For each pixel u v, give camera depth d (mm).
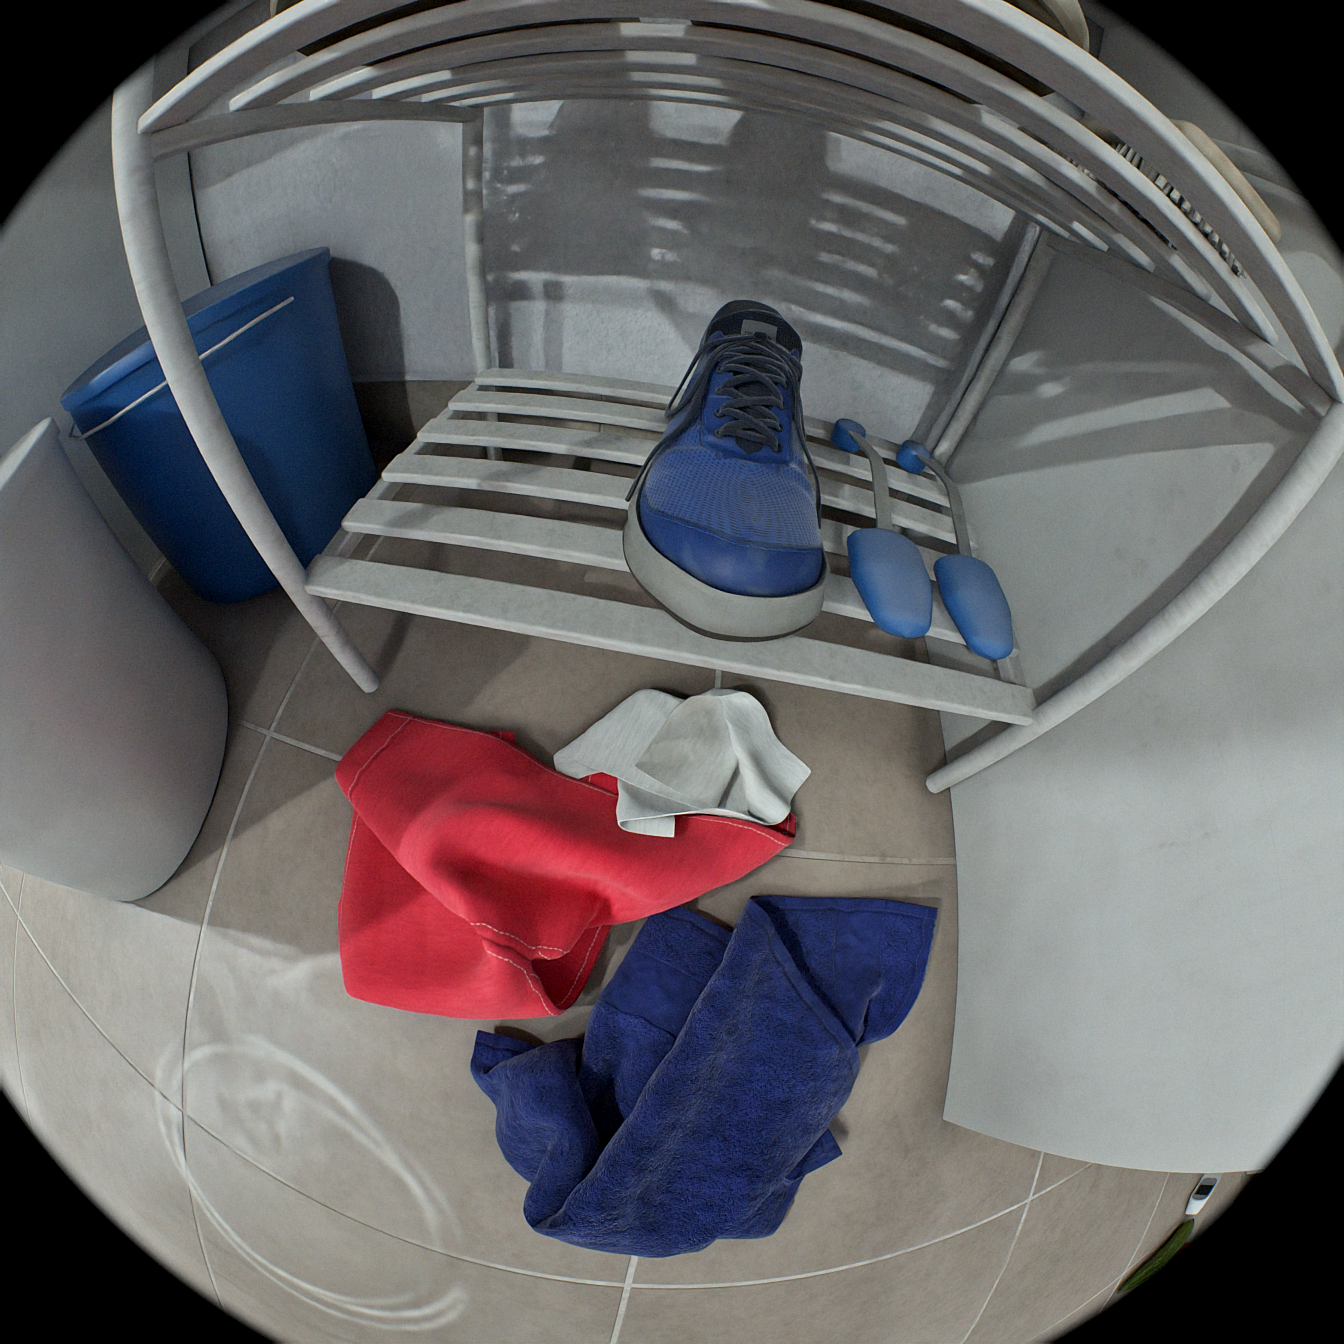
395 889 219
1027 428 253
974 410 297
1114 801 157
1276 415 55
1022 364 249
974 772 257
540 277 313
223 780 235
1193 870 96
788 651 208
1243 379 68
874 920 244
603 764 281
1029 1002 160
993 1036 172
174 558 253
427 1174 129
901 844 281
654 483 205
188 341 81
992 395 294
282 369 220
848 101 90
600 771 283
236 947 178
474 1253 96
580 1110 146
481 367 333
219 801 226
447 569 363
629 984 202
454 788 240
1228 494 95
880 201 217
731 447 200
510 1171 142
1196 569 120
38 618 80
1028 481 256
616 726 294
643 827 243
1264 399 59
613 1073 174
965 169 123
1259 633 83
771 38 53
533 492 254
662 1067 167
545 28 51
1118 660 151
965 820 279
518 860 214
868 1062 197
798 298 307
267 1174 86
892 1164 151
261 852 218
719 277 303
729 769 290
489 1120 160
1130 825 142
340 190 210
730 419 201
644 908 224
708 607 174
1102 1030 105
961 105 57
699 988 206
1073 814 183
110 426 134
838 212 235
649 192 244
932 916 226
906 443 313
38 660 81
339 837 237
